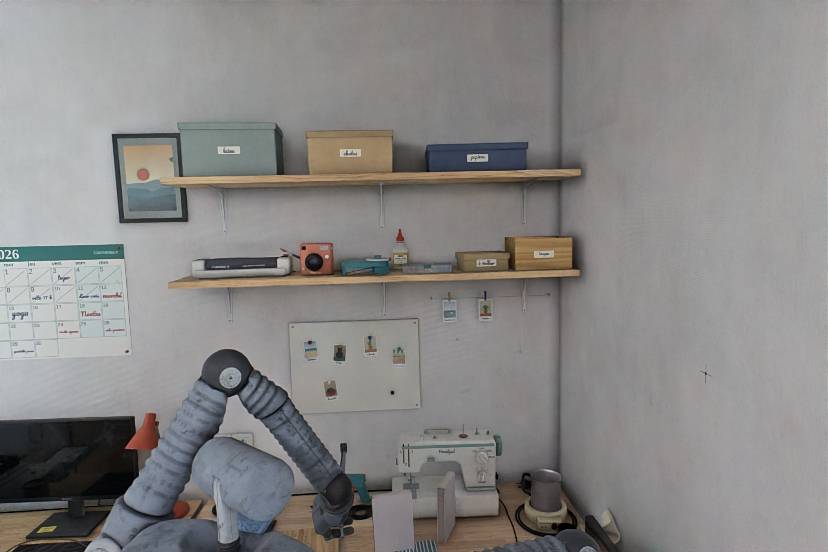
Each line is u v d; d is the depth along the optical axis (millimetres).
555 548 1150
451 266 2181
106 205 2088
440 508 1860
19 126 2041
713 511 1239
